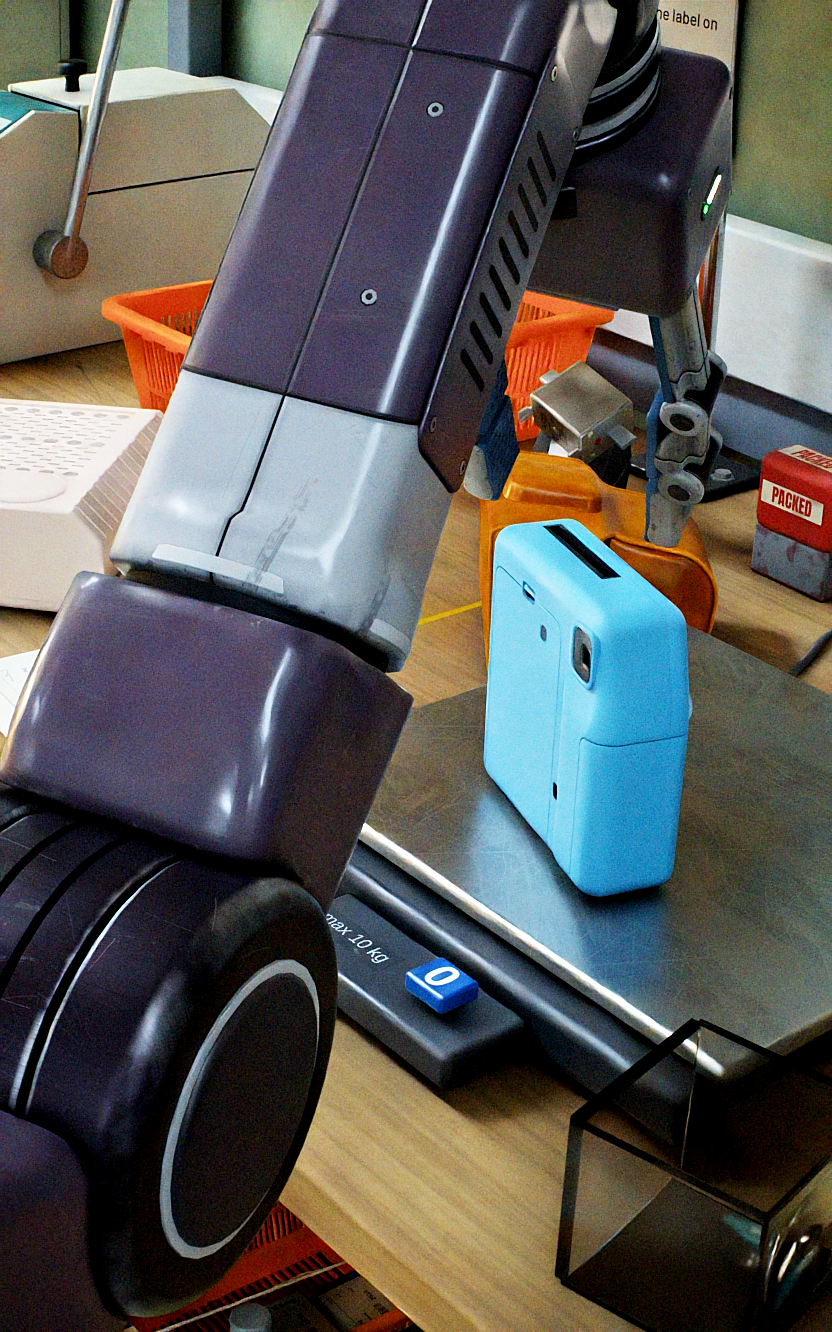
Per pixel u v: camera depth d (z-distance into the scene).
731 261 1.406
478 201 0.440
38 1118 0.373
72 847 0.406
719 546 1.310
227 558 0.425
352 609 0.428
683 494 0.680
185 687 0.417
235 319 0.443
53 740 0.424
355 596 0.428
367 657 0.442
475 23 0.444
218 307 0.445
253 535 0.425
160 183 1.638
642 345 1.522
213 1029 0.387
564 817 0.836
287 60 1.834
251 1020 0.397
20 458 1.223
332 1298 1.588
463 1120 0.779
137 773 0.416
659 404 0.656
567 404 1.280
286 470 0.432
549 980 0.808
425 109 0.443
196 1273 0.411
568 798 0.830
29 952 0.384
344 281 0.439
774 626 1.201
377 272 0.437
